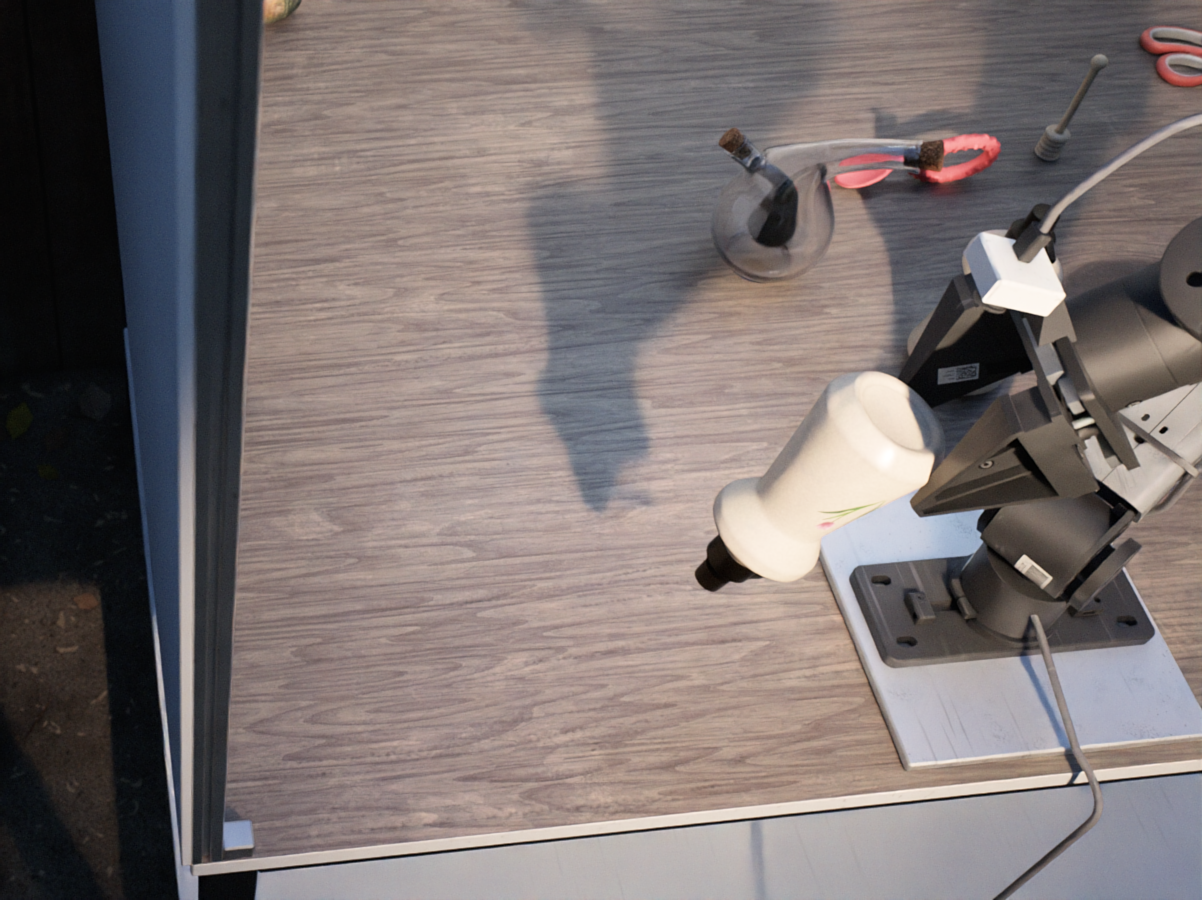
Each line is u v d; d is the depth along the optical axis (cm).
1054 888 164.5
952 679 104.6
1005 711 103.2
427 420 118.6
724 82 142.5
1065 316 77.1
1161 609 109.2
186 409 59.2
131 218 94.0
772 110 140.2
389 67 143.2
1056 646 105.2
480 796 100.3
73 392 231.9
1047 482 81.4
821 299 126.5
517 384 120.8
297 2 145.2
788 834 167.8
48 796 193.3
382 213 131.9
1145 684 104.6
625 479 115.5
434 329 124.1
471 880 164.3
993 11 149.1
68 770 195.4
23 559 214.2
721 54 144.8
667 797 100.4
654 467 116.2
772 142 137.7
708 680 105.5
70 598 210.5
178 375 57.6
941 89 142.2
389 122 138.7
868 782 101.1
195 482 63.3
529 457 116.6
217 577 70.4
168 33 47.4
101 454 225.0
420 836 98.6
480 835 98.9
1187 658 106.9
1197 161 136.8
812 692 105.0
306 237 130.1
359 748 102.2
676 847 166.7
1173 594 110.0
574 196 133.3
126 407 230.3
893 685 104.3
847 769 101.7
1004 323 83.8
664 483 115.3
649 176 134.9
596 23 147.4
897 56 144.9
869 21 148.0
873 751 102.5
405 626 107.8
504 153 136.5
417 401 119.7
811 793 100.6
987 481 82.8
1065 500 96.0
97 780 194.7
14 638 206.7
